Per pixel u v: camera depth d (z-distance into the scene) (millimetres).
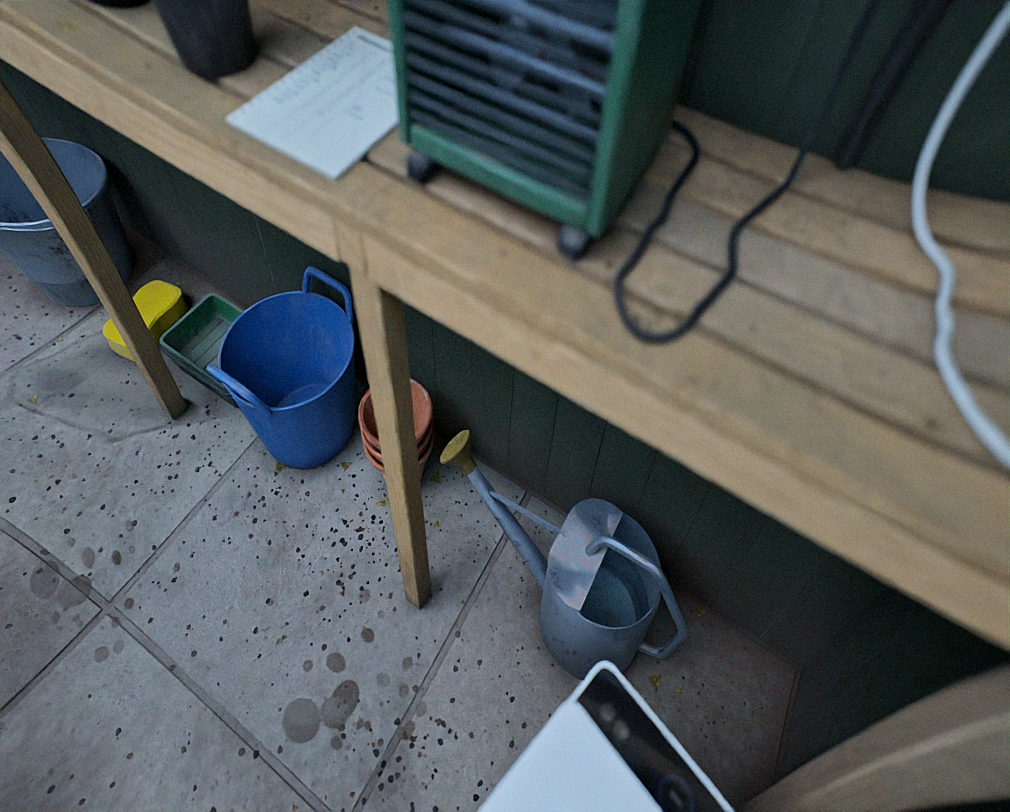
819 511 446
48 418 1383
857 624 966
